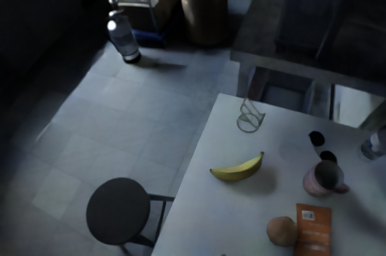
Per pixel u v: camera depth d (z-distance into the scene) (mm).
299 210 552
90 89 1872
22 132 1707
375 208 538
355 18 709
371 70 581
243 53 658
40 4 1972
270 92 1428
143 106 1720
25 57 2069
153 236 1233
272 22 719
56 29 2317
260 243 531
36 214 1344
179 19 2277
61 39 2333
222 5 1725
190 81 1811
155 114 1670
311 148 647
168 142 1537
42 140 1645
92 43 2216
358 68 588
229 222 564
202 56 1951
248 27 714
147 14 1786
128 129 1622
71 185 1433
